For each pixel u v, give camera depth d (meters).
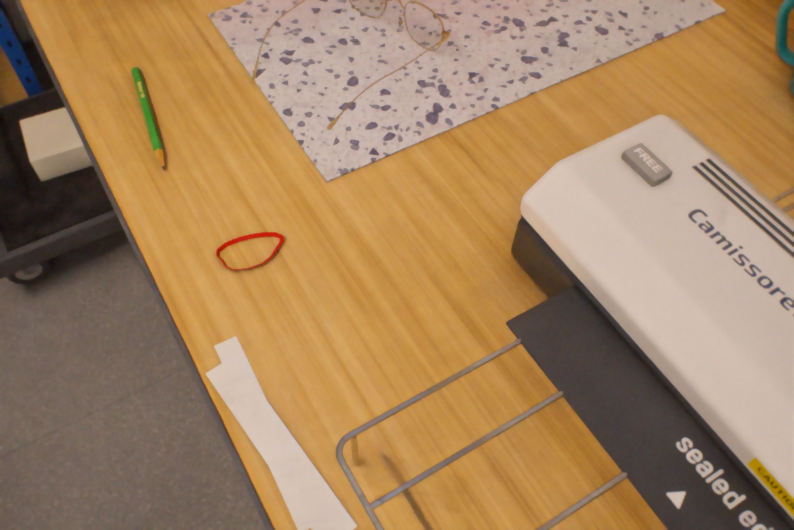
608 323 0.437
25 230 1.403
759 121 0.613
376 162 0.582
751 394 0.374
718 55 0.663
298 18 0.686
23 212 1.429
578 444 0.446
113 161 0.580
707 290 0.402
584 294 0.453
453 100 0.622
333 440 0.446
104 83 0.634
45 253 1.410
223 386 0.465
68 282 1.537
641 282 0.415
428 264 0.524
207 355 0.479
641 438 0.395
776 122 0.612
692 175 0.452
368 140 0.593
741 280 0.406
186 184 0.566
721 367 0.384
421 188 0.566
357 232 0.540
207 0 0.705
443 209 0.554
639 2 0.706
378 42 0.667
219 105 0.619
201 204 0.555
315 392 0.464
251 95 0.626
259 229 0.541
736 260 0.413
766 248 0.419
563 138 0.599
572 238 0.443
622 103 0.624
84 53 0.657
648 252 0.417
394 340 0.487
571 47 0.665
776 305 0.396
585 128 0.606
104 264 1.564
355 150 0.587
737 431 0.375
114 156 0.583
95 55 0.655
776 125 0.610
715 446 0.393
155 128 0.594
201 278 0.515
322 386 0.467
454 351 0.483
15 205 1.440
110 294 1.520
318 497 0.424
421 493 0.427
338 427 0.451
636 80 0.642
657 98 0.629
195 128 0.602
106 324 1.478
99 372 1.415
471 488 0.429
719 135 0.603
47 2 0.701
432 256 0.528
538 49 0.663
